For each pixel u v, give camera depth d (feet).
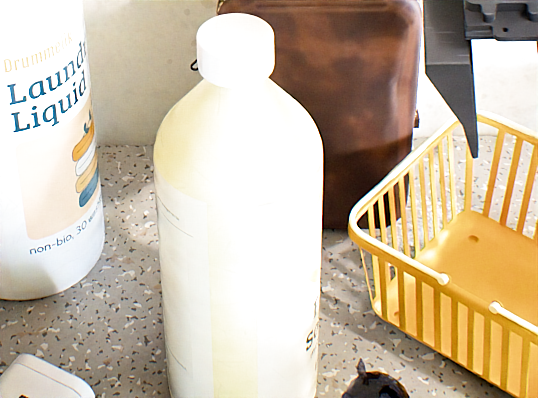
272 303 2.113
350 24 2.418
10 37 2.272
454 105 2.020
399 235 2.725
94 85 2.956
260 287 2.085
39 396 2.215
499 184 2.838
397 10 2.406
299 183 2.011
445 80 1.975
